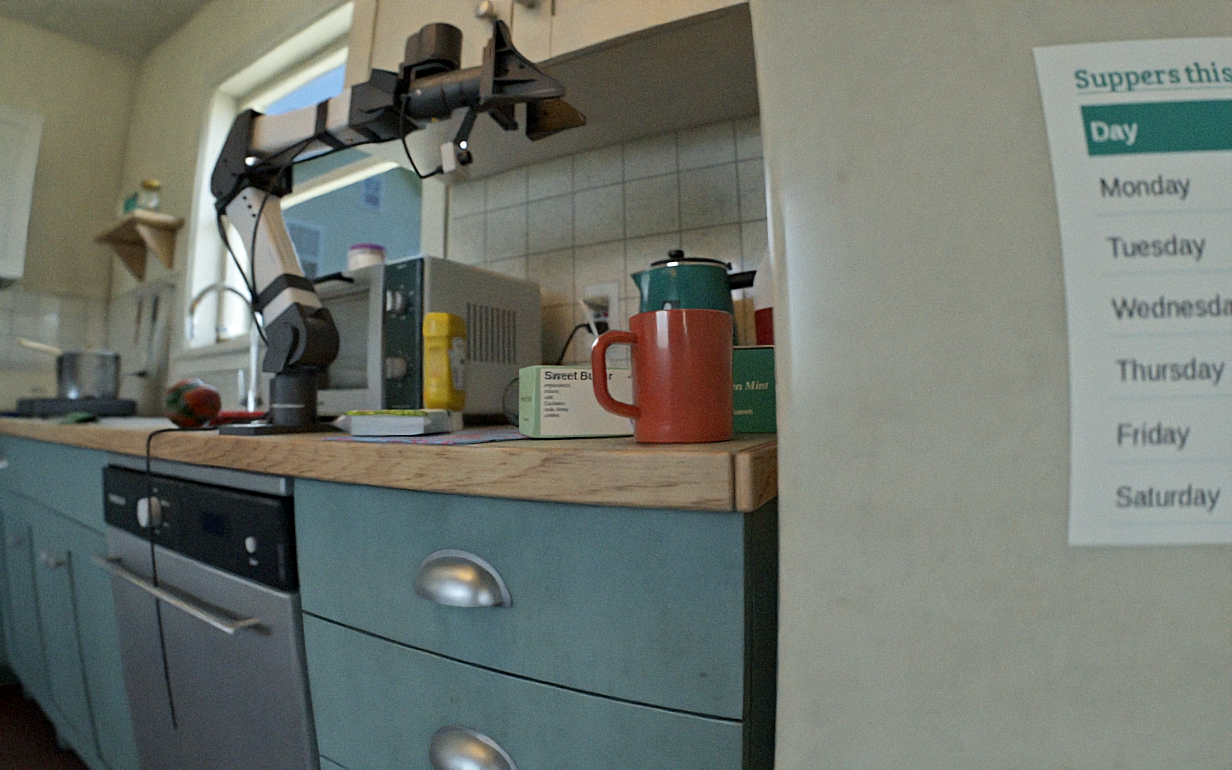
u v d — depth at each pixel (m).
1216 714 0.168
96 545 0.893
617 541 0.422
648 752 0.404
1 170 1.629
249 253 0.735
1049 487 0.208
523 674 0.453
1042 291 0.212
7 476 1.288
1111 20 0.197
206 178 1.896
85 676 0.979
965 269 0.226
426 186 1.324
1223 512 0.175
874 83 0.243
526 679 0.454
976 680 0.214
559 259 1.166
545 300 1.176
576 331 1.142
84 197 2.152
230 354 1.685
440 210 1.299
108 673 0.905
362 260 1.048
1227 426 0.176
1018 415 0.214
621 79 0.879
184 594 0.692
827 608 0.244
